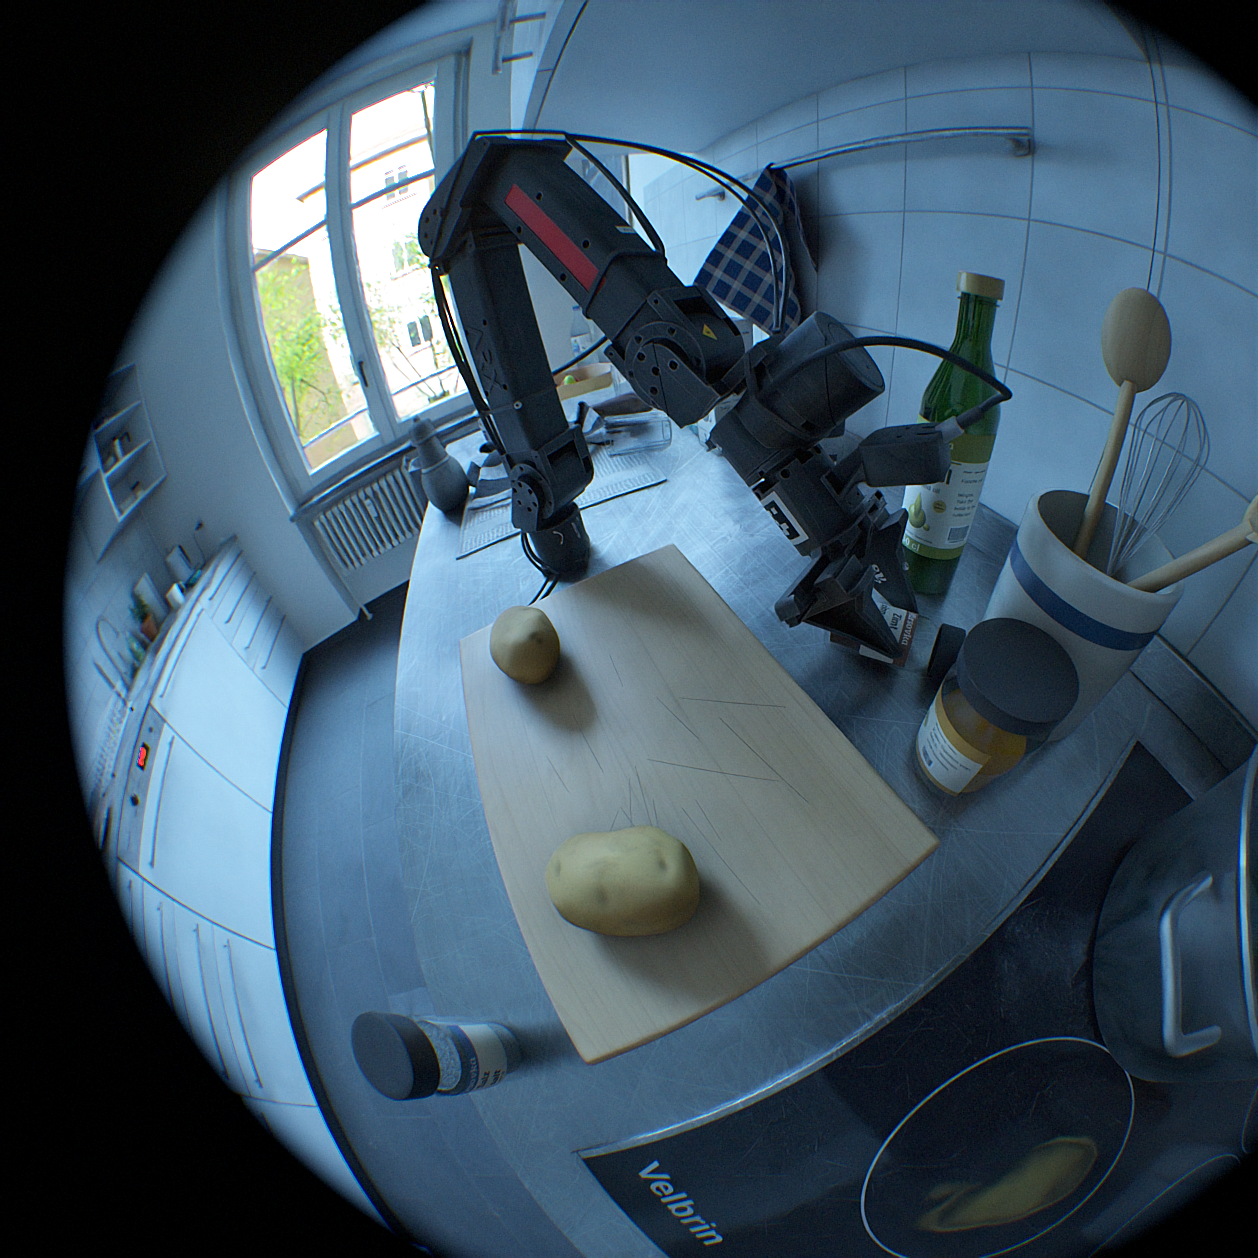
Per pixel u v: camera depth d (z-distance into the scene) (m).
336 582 1.473
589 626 0.339
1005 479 0.375
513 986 0.163
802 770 0.252
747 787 0.245
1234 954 0.062
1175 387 0.187
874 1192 0.076
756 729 0.273
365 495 1.357
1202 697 0.245
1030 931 0.181
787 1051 0.151
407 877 0.197
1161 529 0.249
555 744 0.262
